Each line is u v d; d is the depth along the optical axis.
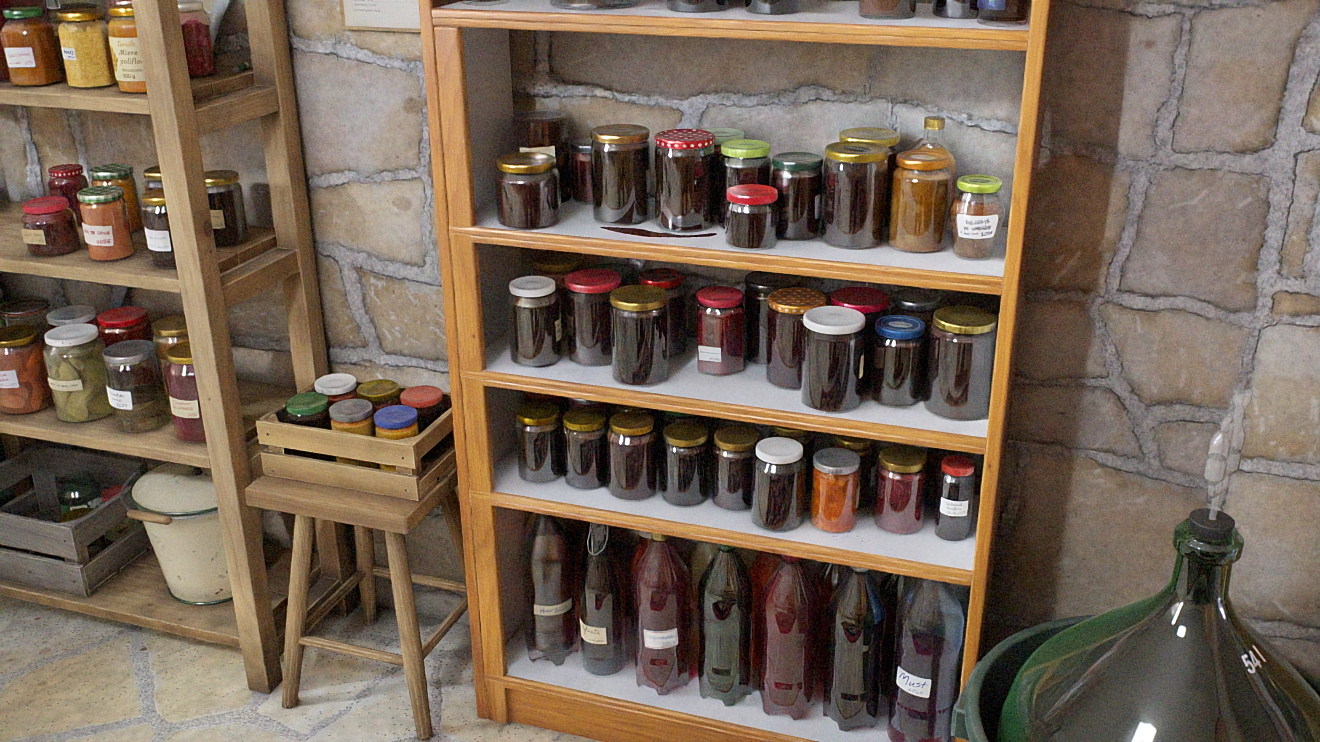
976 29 1.485
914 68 1.767
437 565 2.410
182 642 2.392
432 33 1.715
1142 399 1.841
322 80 2.087
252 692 2.251
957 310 1.737
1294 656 1.912
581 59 1.925
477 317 1.867
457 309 1.872
